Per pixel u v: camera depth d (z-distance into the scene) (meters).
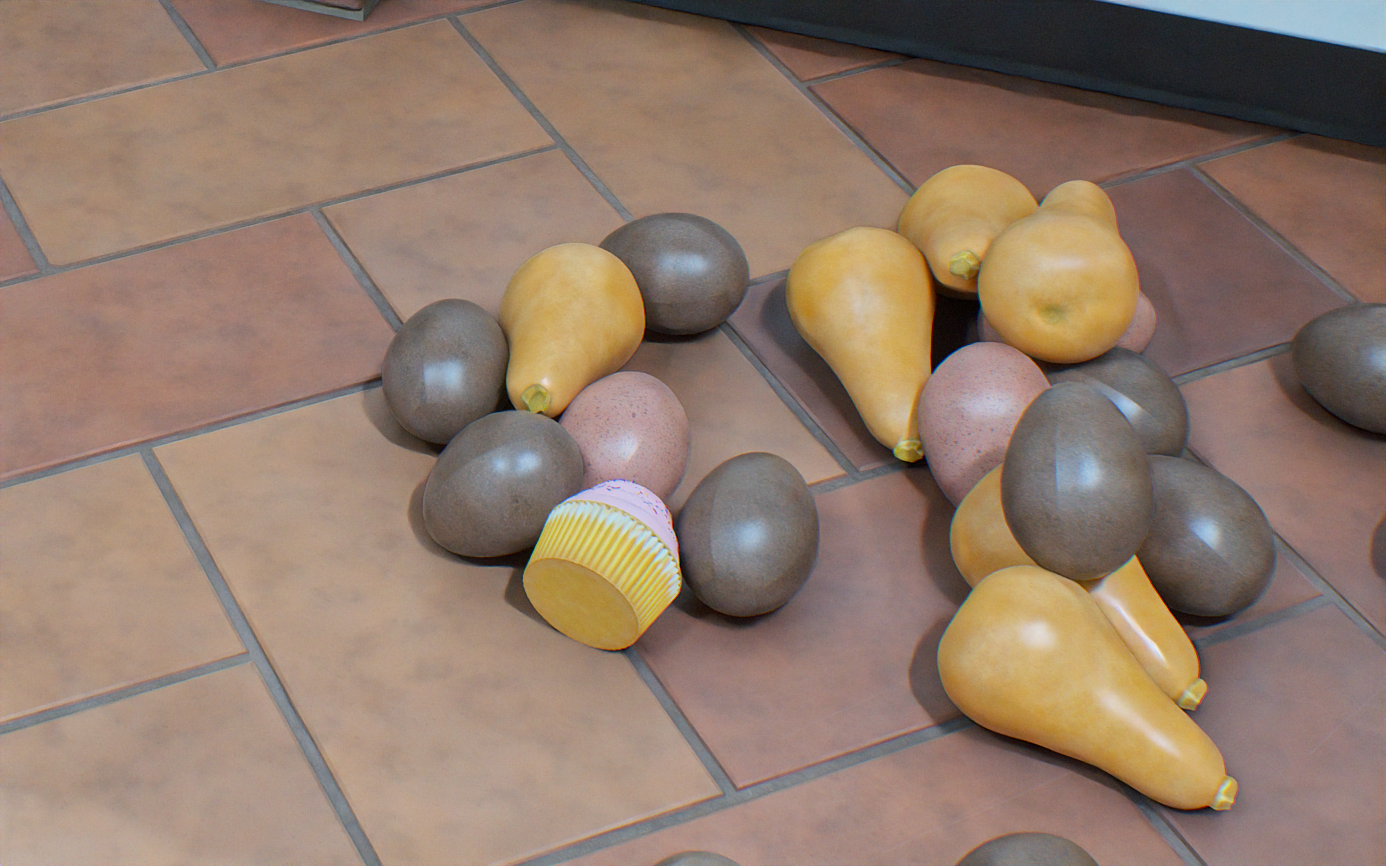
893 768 1.031
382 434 1.213
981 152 1.372
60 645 1.113
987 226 1.194
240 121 1.433
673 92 1.436
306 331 1.279
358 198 1.369
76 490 1.193
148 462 1.209
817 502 1.159
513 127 1.415
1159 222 1.314
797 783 1.029
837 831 1.006
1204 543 1.055
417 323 1.191
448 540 1.125
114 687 1.091
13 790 1.047
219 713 1.075
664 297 1.226
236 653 1.104
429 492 1.128
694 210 1.346
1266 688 1.052
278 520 1.169
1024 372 1.126
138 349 1.274
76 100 1.463
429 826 1.020
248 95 1.454
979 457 1.119
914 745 1.041
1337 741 1.027
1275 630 1.078
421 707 1.072
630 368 1.242
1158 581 1.069
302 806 1.032
